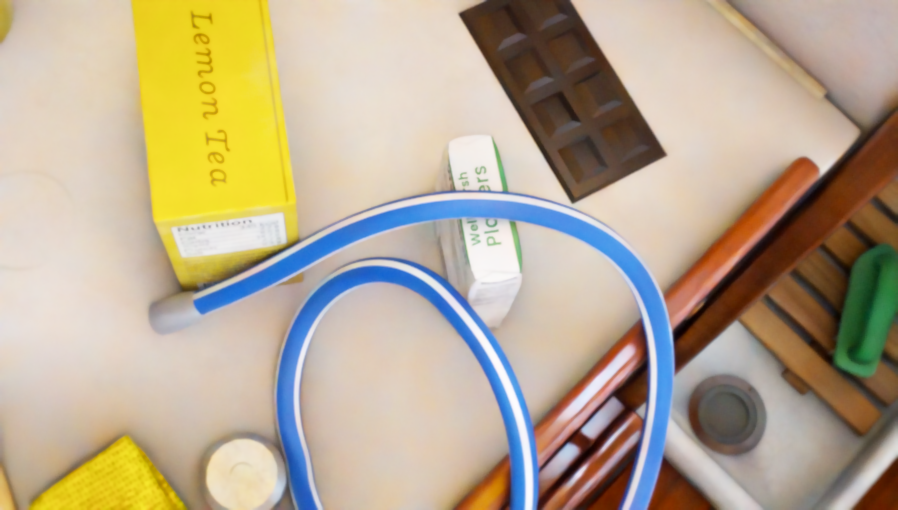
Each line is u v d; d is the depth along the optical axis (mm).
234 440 659
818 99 768
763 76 772
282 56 756
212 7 620
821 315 1591
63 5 757
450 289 635
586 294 722
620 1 781
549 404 701
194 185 592
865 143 756
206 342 700
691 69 770
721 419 1583
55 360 691
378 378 699
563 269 726
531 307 718
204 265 653
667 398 684
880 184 770
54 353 692
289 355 680
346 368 700
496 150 629
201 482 655
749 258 997
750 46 777
